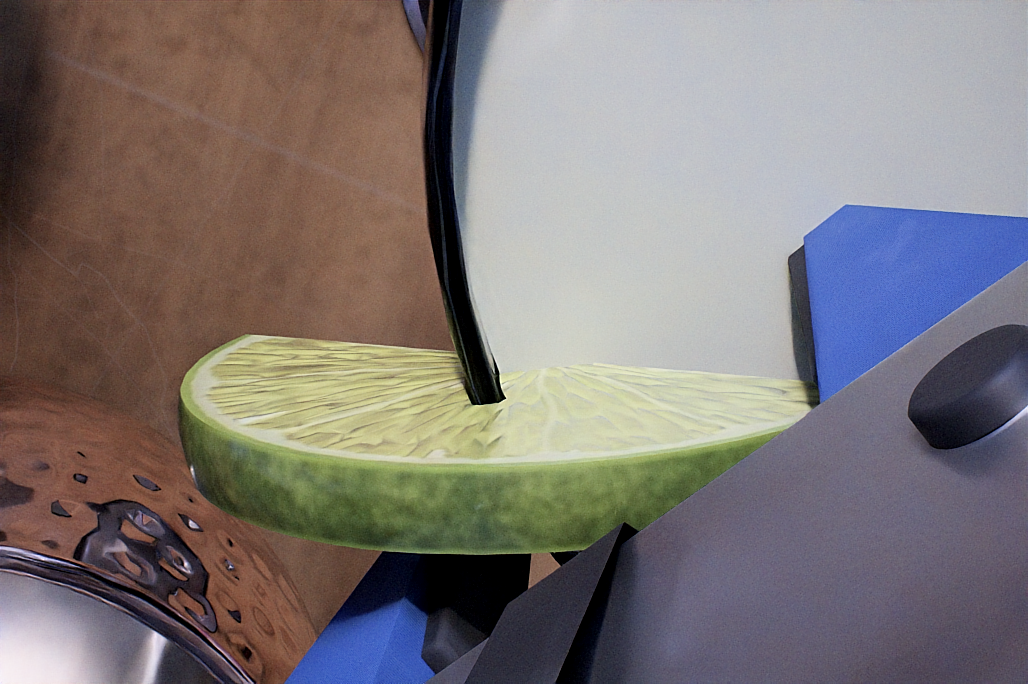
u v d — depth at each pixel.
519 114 0.183
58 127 0.344
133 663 0.362
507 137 0.183
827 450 0.111
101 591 0.261
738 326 0.190
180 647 0.264
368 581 0.187
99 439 0.294
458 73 0.181
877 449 0.107
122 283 0.350
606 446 0.168
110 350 0.352
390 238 0.355
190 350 0.354
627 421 0.173
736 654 0.099
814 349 0.167
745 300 0.189
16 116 0.342
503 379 0.186
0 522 0.267
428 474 0.166
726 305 0.189
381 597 0.179
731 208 0.187
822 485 0.108
